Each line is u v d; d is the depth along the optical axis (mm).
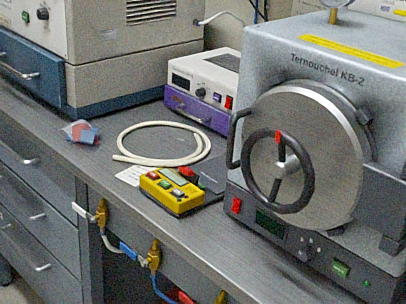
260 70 786
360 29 818
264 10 1406
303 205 691
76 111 1223
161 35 1316
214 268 835
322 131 691
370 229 727
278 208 726
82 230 1231
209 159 1115
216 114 1217
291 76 747
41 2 1179
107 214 1109
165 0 1280
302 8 1331
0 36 1351
